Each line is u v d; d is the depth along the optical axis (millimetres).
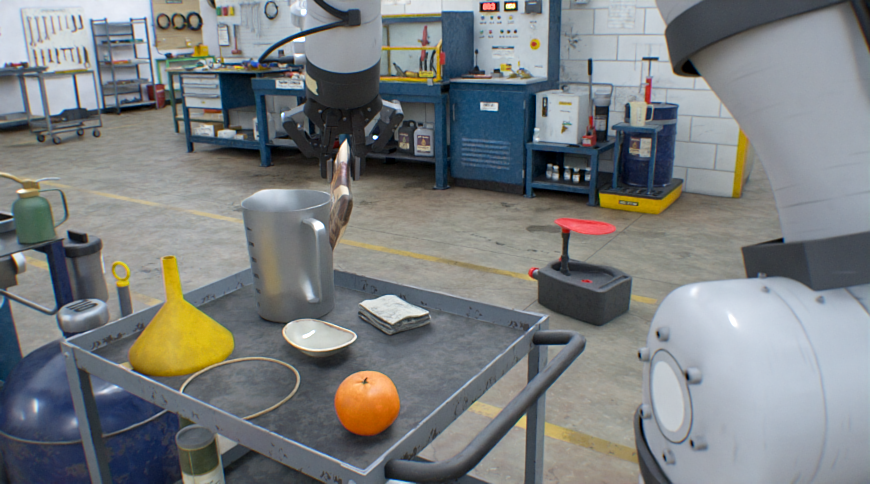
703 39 272
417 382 891
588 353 2720
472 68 5535
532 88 5052
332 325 1012
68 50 10656
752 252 296
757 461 233
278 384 892
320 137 752
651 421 294
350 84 653
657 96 5142
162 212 4987
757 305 251
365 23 615
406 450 725
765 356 236
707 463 251
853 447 236
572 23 5348
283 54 6740
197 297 1152
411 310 1066
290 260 1040
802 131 270
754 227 4304
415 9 6097
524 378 2542
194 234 4427
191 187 5763
